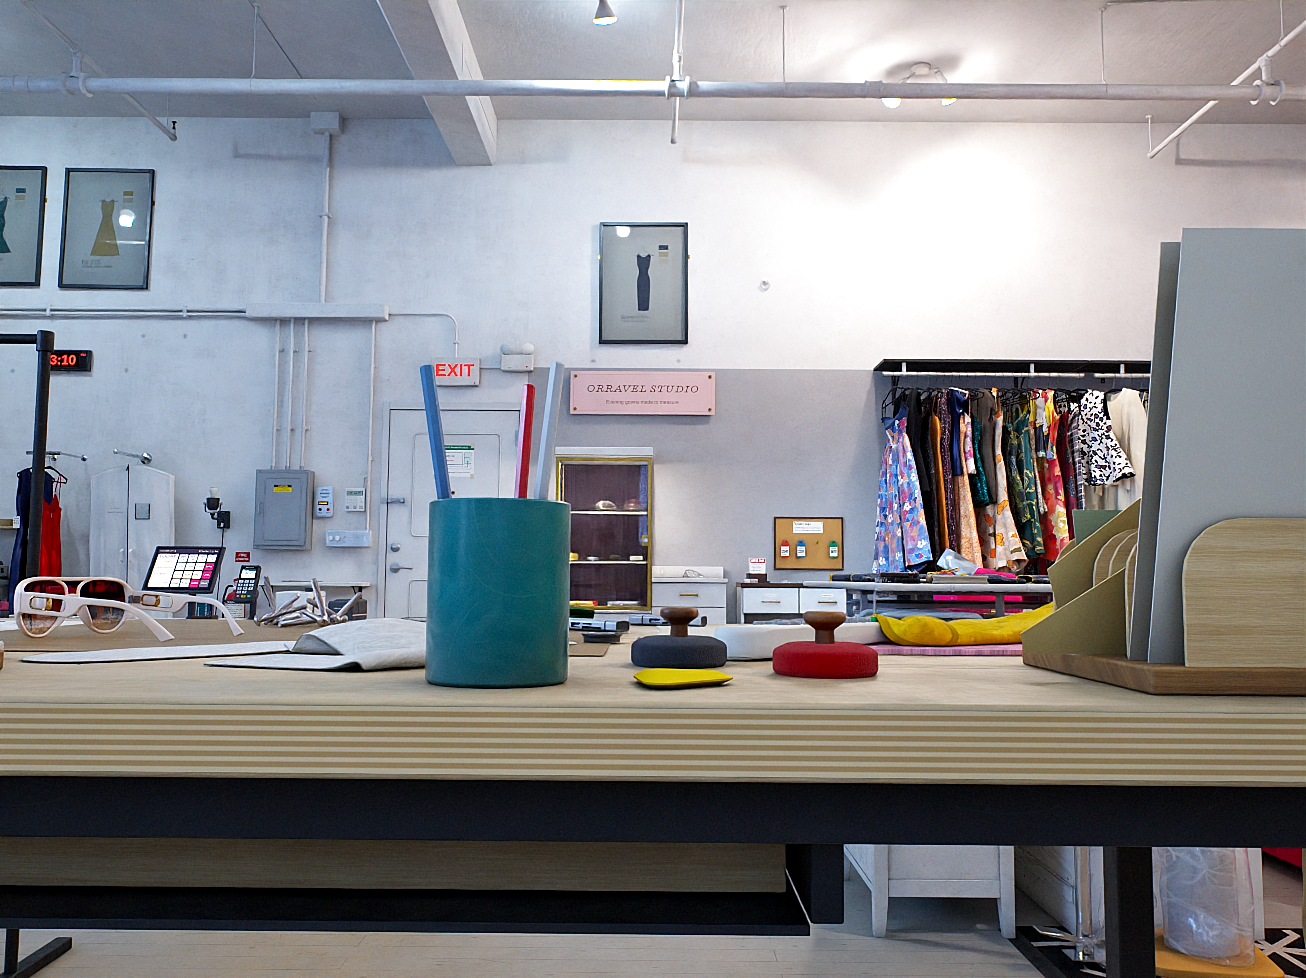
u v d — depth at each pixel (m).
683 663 0.644
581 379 7.239
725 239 7.346
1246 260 0.512
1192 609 0.524
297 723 0.474
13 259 7.340
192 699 0.477
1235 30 6.145
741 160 7.392
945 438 6.789
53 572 6.966
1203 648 0.523
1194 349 0.519
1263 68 5.894
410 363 7.283
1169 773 0.471
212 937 2.753
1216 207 7.352
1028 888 3.146
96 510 7.013
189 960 2.589
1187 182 7.367
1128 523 0.638
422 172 7.393
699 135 7.407
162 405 7.265
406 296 7.321
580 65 6.630
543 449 0.544
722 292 7.315
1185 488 0.529
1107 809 0.524
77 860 0.597
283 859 0.597
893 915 2.977
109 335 7.306
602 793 0.526
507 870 0.596
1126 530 0.636
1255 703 0.487
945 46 6.357
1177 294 0.515
